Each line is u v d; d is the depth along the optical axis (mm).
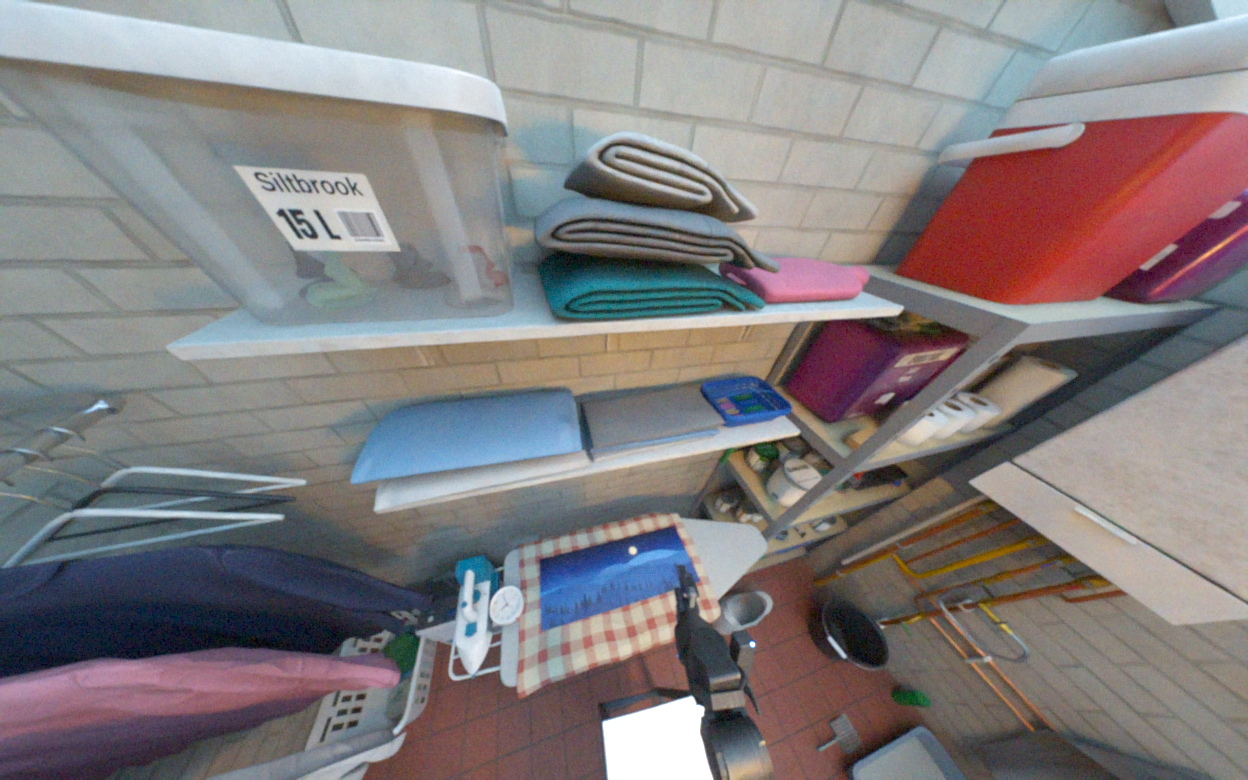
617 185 332
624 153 302
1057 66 432
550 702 1284
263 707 574
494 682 1323
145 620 469
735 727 349
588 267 380
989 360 487
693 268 409
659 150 311
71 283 398
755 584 1719
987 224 520
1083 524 684
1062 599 891
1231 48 327
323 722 1053
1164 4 511
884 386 767
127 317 439
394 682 670
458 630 763
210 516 497
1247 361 502
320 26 312
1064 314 495
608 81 398
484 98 234
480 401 651
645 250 340
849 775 1153
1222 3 491
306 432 663
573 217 301
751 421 777
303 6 302
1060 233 450
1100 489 656
